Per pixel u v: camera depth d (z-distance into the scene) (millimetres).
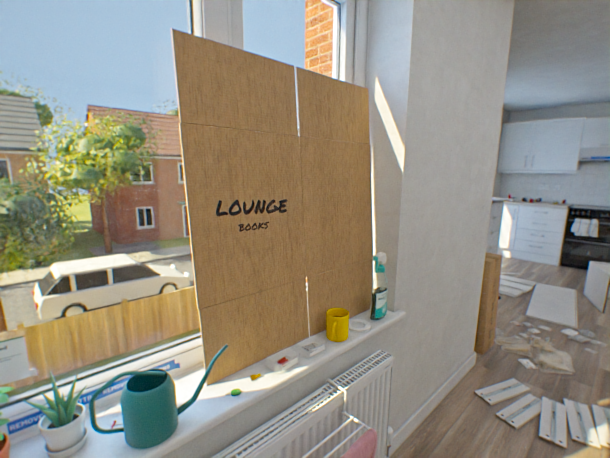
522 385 2047
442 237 1617
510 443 1620
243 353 968
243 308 959
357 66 1289
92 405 654
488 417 1795
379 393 1212
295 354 1054
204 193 853
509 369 2241
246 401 839
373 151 1355
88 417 771
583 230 4465
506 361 2337
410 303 1479
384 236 1369
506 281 3983
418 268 1483
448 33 1360
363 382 1108
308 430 945
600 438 1632
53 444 650
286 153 1036
